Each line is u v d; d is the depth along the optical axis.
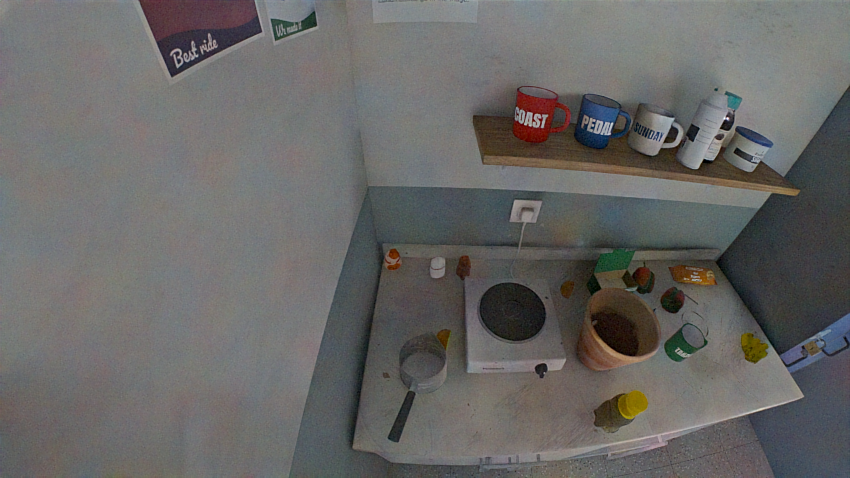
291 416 0.338
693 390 0.573
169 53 0.146
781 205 0.651
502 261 0.947
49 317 0.085
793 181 0.605
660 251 0.895
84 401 0.096
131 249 0.136
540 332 0.688
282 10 0.277
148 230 0.149
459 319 0.794
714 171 0.495
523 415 0.592
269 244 0.311
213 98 0.201
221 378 0.215
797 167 0.588
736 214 0.770
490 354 0.656
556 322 0.710
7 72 0.062
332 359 0.516
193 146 0.186
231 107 0.226
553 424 0.569
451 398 0.632
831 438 0.657
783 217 0.644
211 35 0.181
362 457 0.702
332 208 0.523
